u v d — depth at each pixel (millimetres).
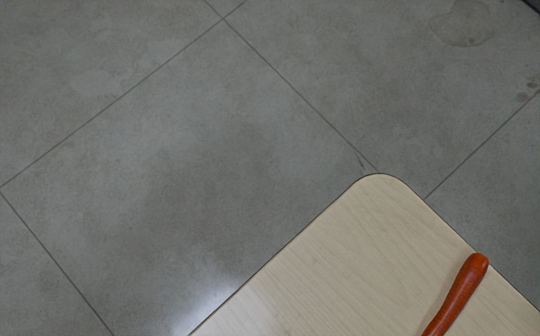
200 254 1508
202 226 1534
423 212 777
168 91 1668
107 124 1633
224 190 1567
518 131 1622
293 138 1618
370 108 1648
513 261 1501
